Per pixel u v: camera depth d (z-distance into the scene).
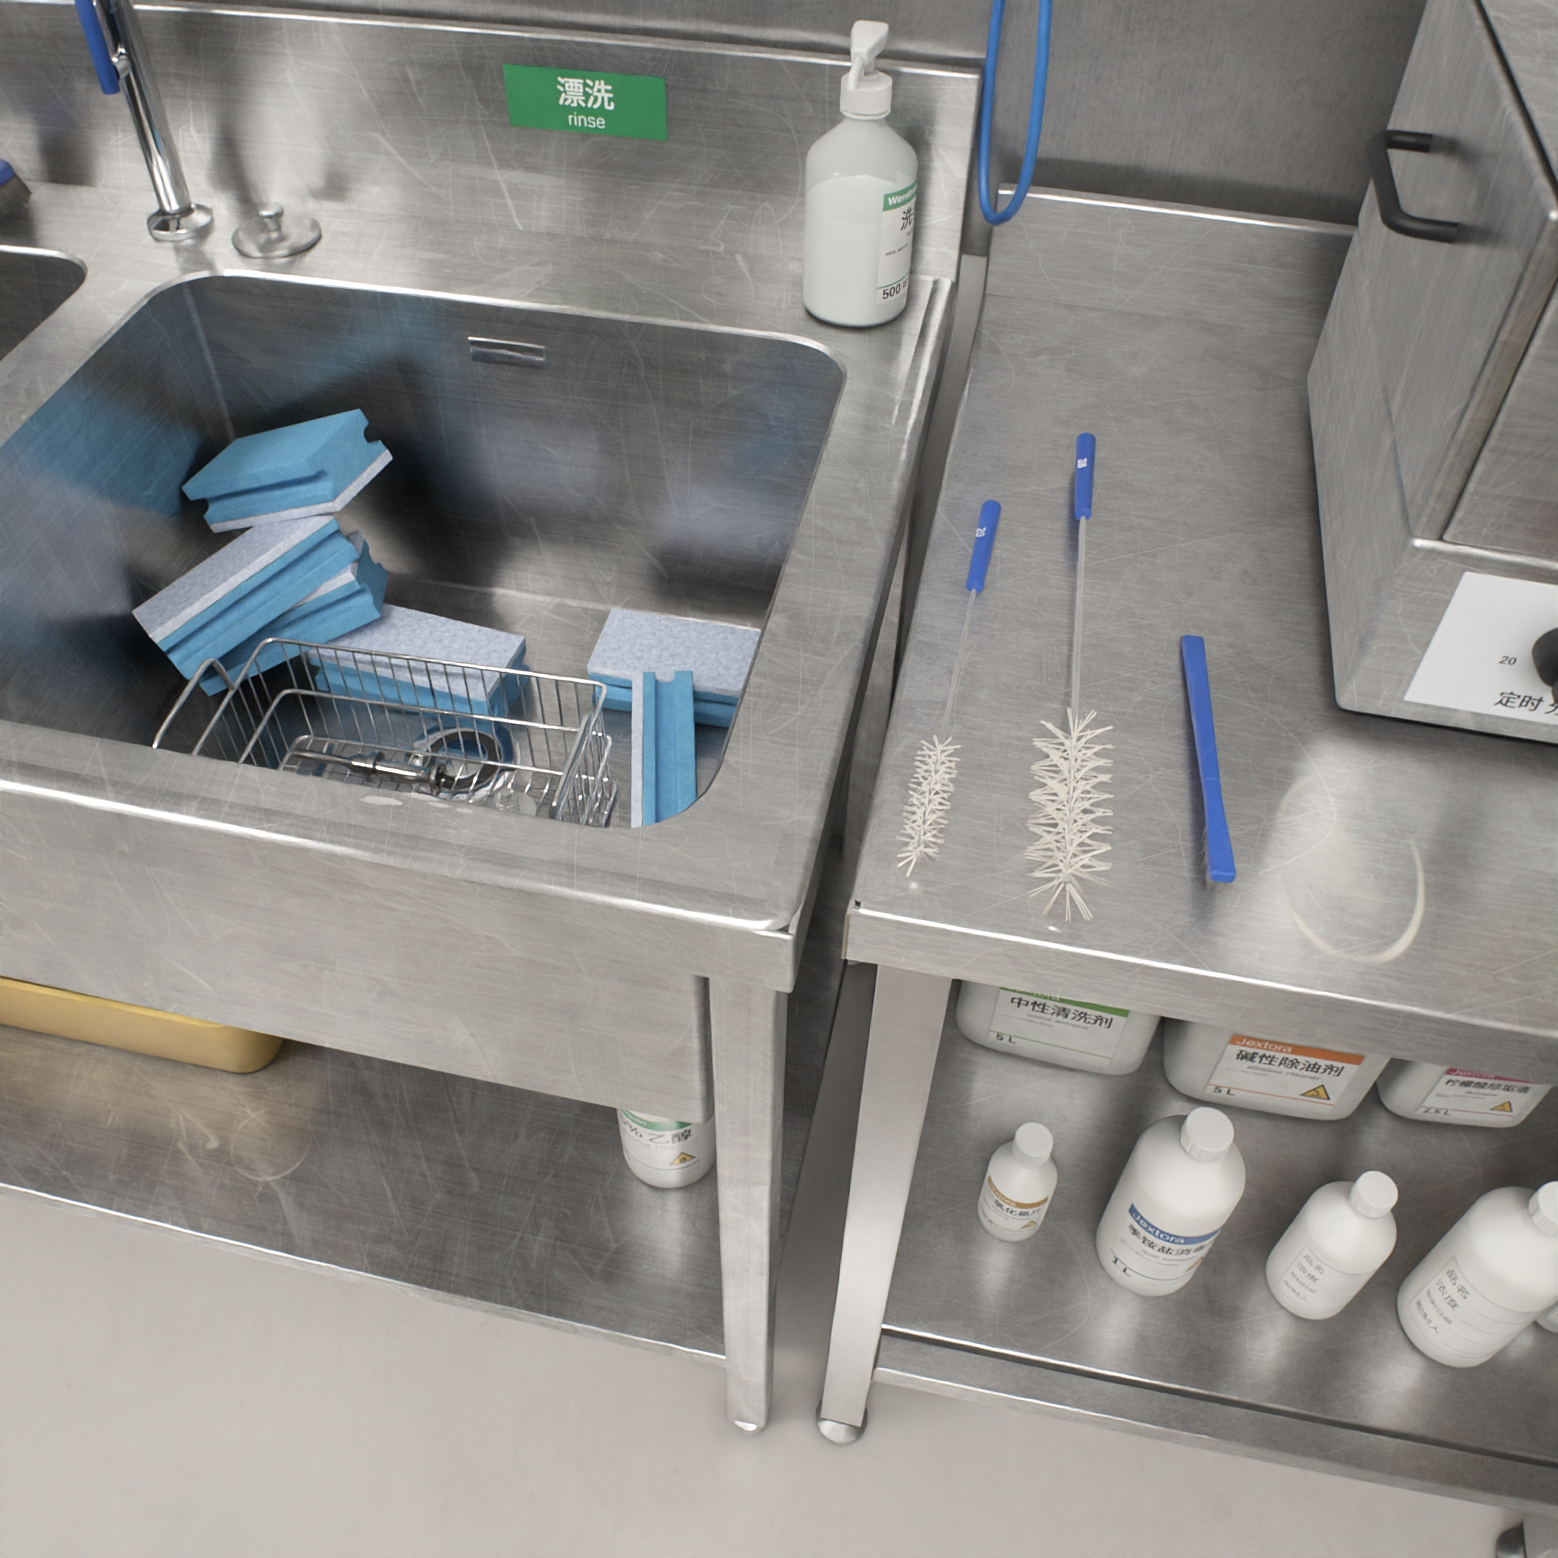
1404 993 0.606
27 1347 1.313
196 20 0.989
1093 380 0.931
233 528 1.089
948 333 1.011
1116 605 0.777
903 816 0.671
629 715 1.108
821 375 0.982
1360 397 0.753
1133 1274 1.141
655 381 1.015
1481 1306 1.043
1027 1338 1.142
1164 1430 1.095
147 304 0.998
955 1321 1.151
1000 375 0.933
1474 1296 1.043
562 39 0.947
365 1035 0.878
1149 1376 1.121
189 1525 1.211
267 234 1.042
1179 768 0.695
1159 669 0.743
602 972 0.759
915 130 0.943
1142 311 0.989
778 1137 0.860
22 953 0.901
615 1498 1.235
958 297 1.055
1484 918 0.634
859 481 0.852
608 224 1.045
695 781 0.966
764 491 1.068
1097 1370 1.125
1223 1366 1.127
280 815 0.666
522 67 0.967
